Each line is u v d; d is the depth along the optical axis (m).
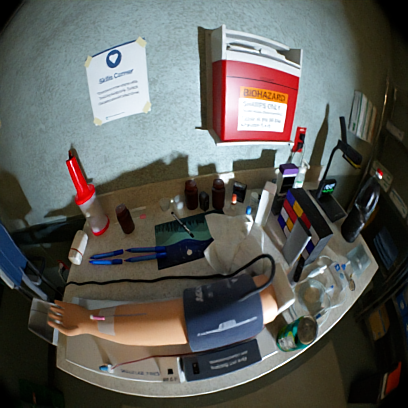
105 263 0.437
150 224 0.568
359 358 0.430
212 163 0.594
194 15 0.264
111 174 0.529
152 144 0.502
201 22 0.282
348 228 0.425
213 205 0.598
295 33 0.288
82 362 0.205
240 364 0.221
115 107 0.391
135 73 0.345
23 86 0.161
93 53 0.257
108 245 0.500
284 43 0.323
